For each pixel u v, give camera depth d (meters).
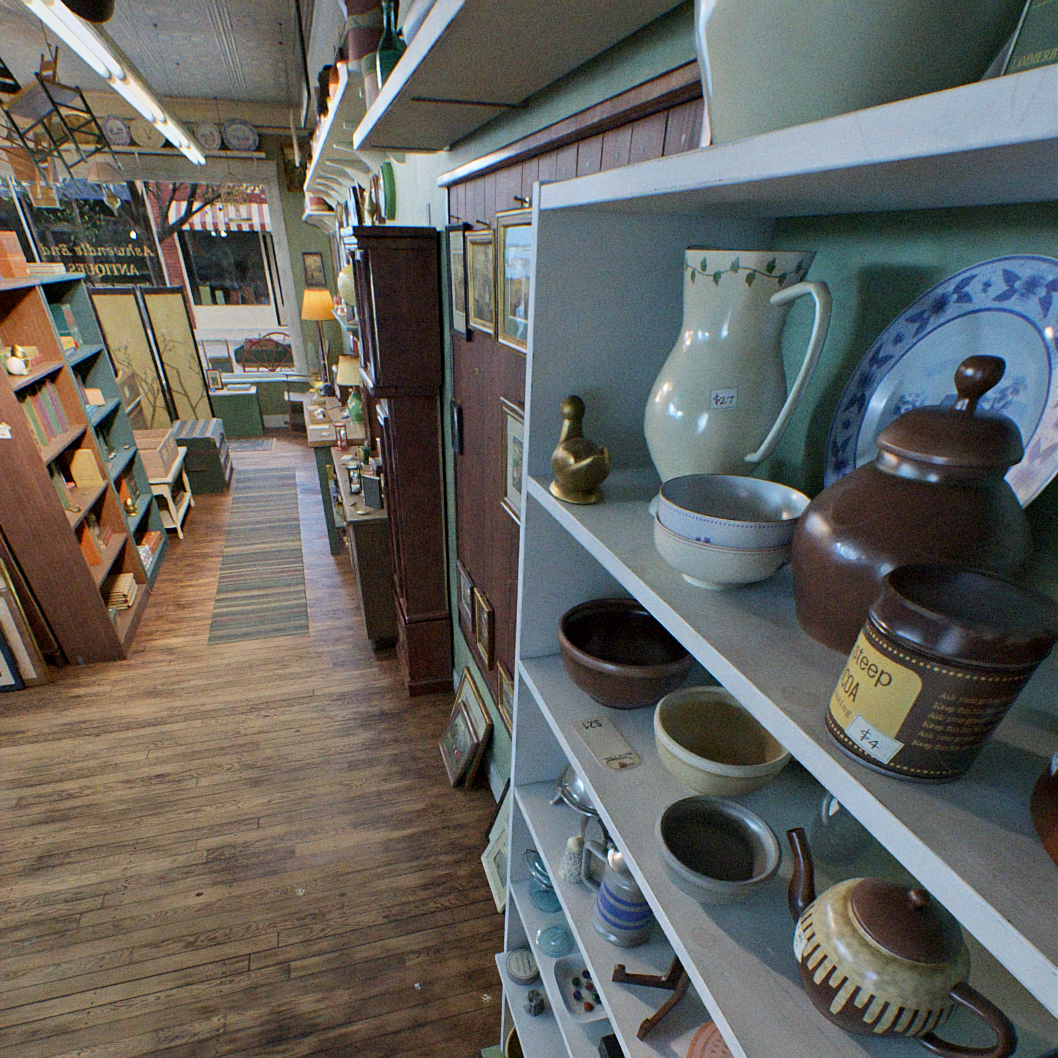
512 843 1.239
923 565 0.334
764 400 0.558
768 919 0.591
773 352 0.552
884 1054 0.492
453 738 2.885
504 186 1.433
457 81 1.103
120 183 6.403
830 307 0.489
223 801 2.687
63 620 3.368
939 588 0.313
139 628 3.890
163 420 6.482
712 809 0.635
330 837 2.529
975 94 0.228
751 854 0.615
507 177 1.406
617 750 0.787
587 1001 1.098
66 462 3.656
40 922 2.198
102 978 2.033
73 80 5.539
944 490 0.367
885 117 0.263
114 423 4.368
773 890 0.618
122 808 2.647
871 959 0.447
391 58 1.607
